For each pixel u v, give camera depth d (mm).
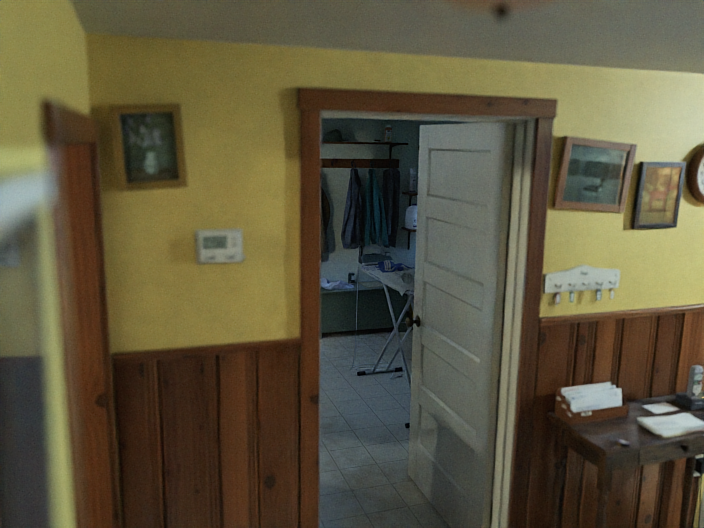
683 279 2669
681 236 2622
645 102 2439
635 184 2496
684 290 2682
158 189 1919
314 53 1995
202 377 2055
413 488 3380
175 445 2068
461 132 2739
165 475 2077
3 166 654
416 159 6318
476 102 2185
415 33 1704
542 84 2279
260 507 2212
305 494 2254
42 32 968
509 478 2567
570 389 2504
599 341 2563
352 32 1704
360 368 5175
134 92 1847
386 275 4508
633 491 2785
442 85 2155
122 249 1917
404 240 6440
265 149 2001
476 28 1617
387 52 2063
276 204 2045
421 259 3199
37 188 537
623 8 1358
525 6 890
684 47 1864
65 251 972
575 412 2408
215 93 1921
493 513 2703
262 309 2095
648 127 2466
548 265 2433
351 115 2119
